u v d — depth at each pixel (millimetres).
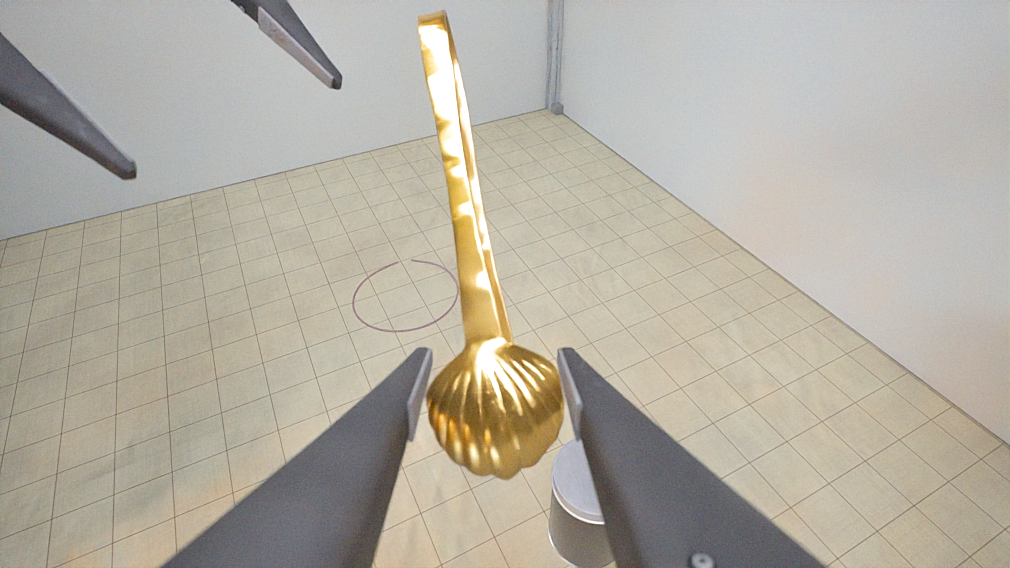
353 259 758
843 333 645
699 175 798
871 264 602
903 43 504
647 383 595
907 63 507
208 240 794
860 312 633
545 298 695
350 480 92
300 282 724
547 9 978
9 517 494
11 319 680
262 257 764
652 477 93
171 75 776
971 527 476
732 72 687
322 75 207
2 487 515
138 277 736
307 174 927
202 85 801
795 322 659
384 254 765
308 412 573
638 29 815
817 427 551
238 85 823
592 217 824
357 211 844
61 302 702
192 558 73
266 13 208
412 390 133
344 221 825
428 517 489
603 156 958
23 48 687
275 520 81
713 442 541
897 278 581
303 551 74
